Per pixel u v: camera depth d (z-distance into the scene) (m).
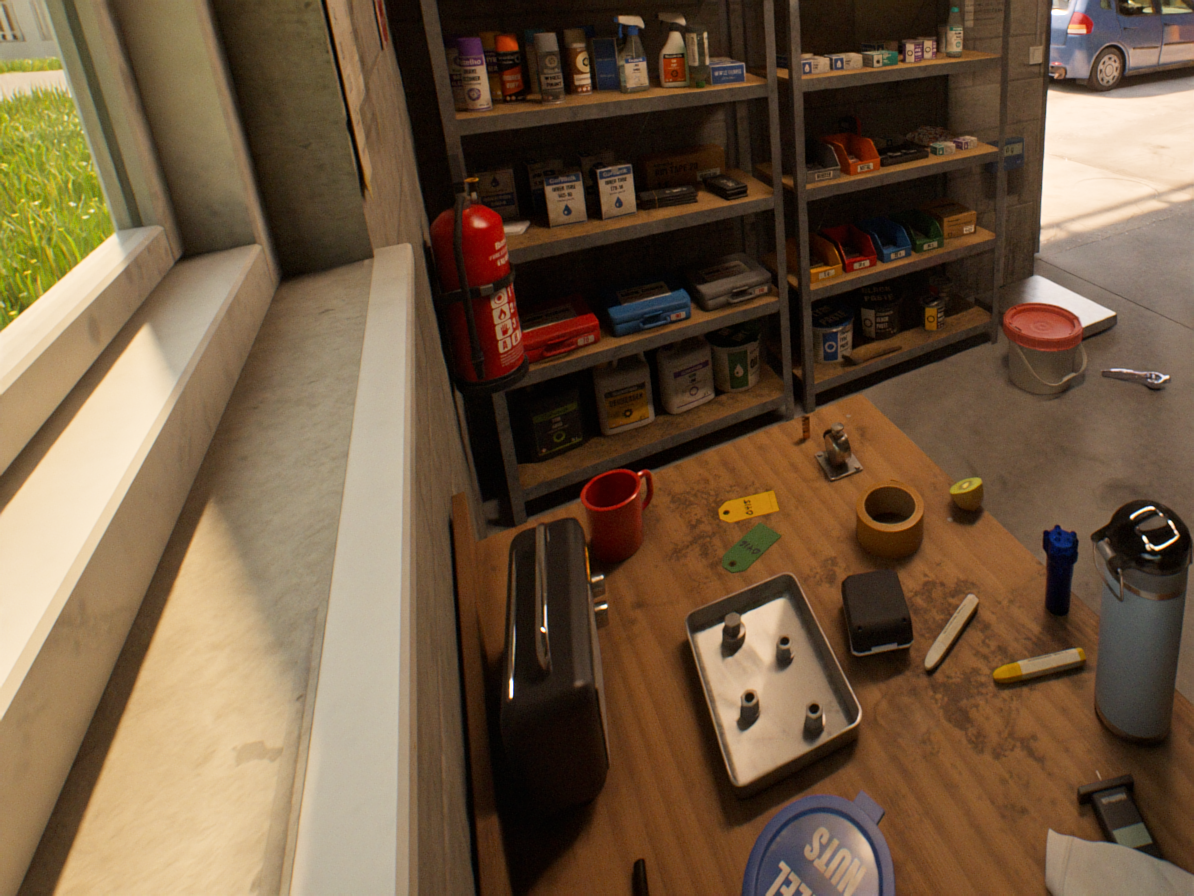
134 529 0.311
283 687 0.271
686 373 2.566
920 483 1.141
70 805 0.234
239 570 0.325
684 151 2.620
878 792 0.719
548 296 2.559
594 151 2.450
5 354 0.347
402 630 0.295
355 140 0.708
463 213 1.592
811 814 0.626
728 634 0.870
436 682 0.593
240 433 0.422
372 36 1.181
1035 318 3.000
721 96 2.291
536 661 0.698
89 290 0.416
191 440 0.386
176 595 0.313
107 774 0.243
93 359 0.399
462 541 0.930
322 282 0.627
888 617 0.852
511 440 2.175
